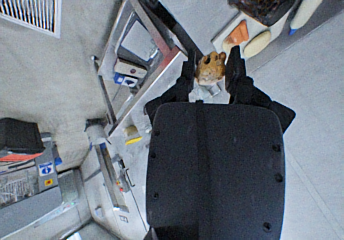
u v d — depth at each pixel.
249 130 0.066
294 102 0.548
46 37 0.719
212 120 0.074
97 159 3.027
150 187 0.071
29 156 1.226
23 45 0.696
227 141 0.066
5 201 1.234
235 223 0.052
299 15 0.387
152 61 1.069
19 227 1.170
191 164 0.066
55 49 0.807
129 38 0.739
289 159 0.580
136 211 1.852
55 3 0.603
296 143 0.557
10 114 1.105
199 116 0.077
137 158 1.445
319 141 0.502
